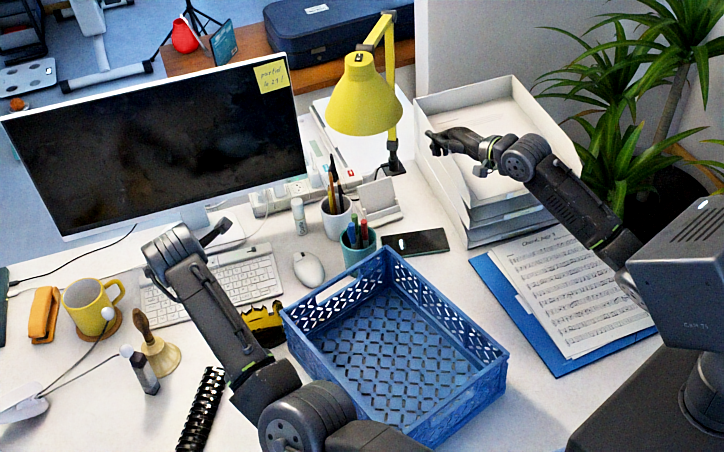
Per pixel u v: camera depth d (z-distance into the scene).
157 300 1.423
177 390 1.278
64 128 1.269
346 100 1.170
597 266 1.403
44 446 1.215
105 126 1.291
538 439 1.158
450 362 1.268
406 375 1.265
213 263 1.475
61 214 1.383
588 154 2.028
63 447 1.211
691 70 2.635
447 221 1.542
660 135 2.084
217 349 0.836
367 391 1.237
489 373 1.134
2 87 3.643
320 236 1.537
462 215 1.439
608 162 1.963
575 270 1.399
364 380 1.264
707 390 0.628
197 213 1.533
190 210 1.521
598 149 2.052
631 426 0.669
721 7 1.832
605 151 2.090
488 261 1.439
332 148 1.986
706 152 2.733
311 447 0.757
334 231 1.495
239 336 0.836
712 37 2.524
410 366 1.268
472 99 1.618
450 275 1.429
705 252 0.528
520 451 1.146
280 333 1.346
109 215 1.419
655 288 0.573
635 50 2.080
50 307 1.422
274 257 1.501
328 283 1.271
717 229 0.554
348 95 1.167
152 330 1.382
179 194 1.439
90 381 1.306
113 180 1.370
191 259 0.880
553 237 1.468
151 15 4.156
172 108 1.310
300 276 1.427
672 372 0.707
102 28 3.698
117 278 1.490
